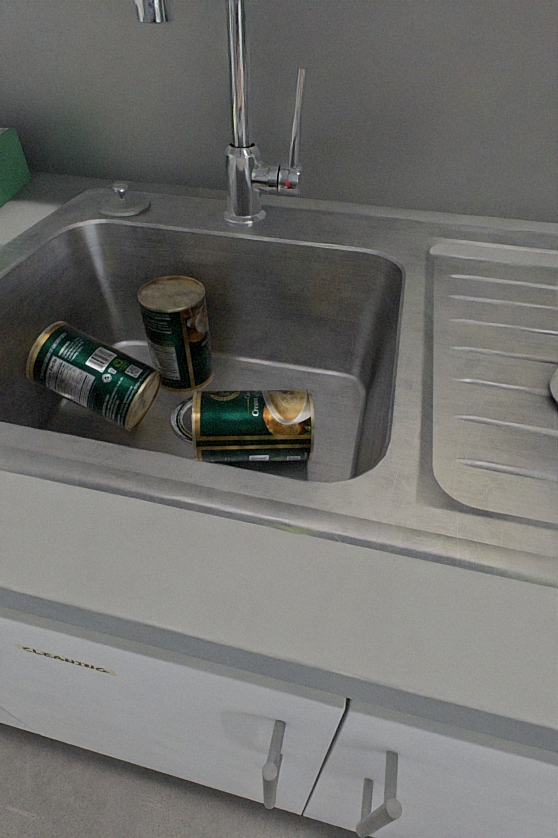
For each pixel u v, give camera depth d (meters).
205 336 0.584
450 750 0.341
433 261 0.529
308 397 0.498
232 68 0.479
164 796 0.900
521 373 0.391
